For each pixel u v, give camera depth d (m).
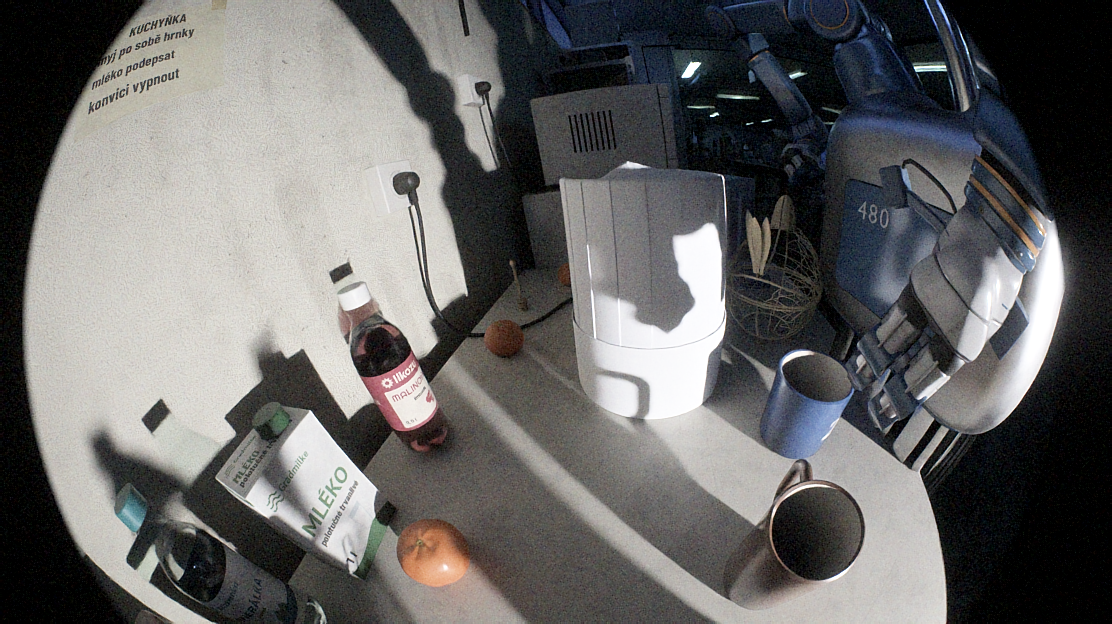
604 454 0.312
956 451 0.113
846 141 0.189
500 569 0.215
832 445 0.234
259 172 0.240
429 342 0.583
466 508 0.275
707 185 0.226
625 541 0.223
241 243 0.235
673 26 2.944
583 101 0.720
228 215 0.213
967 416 0.078
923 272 0.072
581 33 1.509
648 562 0.200
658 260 0.254
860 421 0.241
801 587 0.087
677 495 0.251
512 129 0.942
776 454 0.254
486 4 0.675
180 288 0.167
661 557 0.201
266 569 0.198
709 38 3.064
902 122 0.105
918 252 0.131
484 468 0.319
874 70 0.128
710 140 17.720
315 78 0.271
